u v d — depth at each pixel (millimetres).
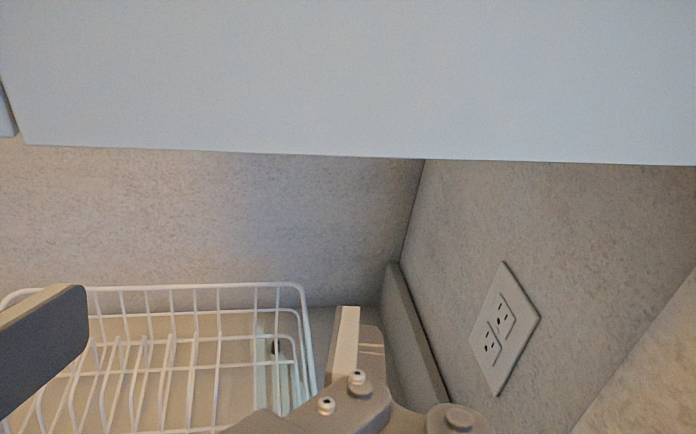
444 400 551
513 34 125
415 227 675
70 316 134
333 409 86
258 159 600
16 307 120
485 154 147
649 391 270
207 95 122
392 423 92
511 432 431
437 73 128
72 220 613
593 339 329
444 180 576
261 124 129
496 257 456
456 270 542
